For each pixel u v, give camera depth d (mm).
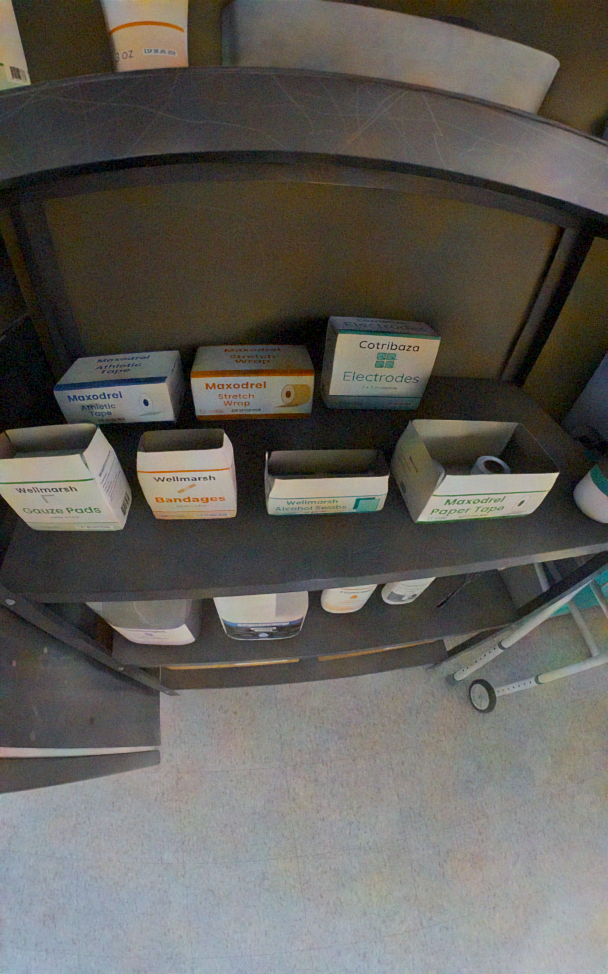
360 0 179
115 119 69
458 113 72
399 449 437
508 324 577
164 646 667
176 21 78
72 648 541
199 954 512
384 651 1033
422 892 625
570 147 76
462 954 490
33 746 364
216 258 461
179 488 364
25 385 459
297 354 516
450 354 635
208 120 74
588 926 487
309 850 729
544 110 264
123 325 534
